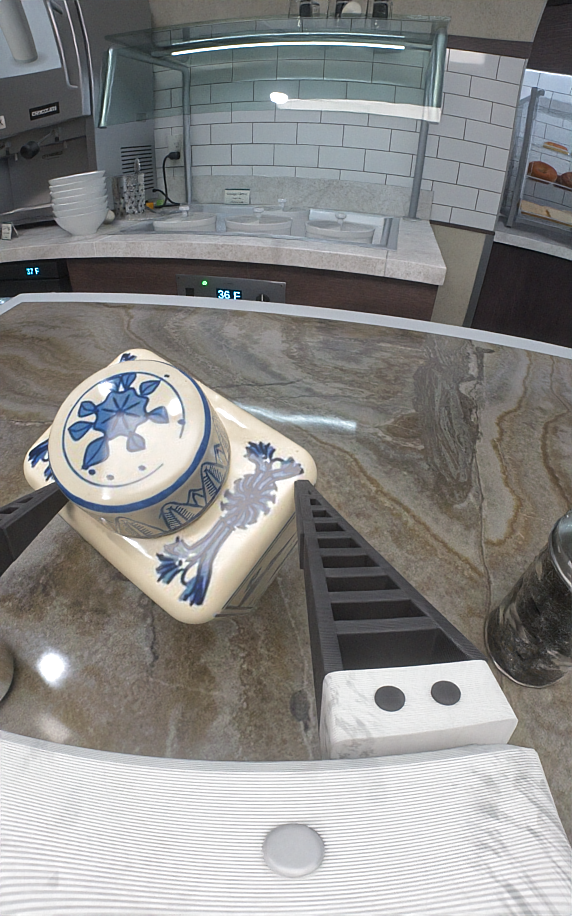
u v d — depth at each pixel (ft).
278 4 2.769
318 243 2.660
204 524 0.467
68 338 2.165
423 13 2.613
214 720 0.791
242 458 0.497
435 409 1.727
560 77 3.893
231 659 0.899
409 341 2.252
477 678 0.183
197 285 2.892
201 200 4.366
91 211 2.825
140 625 0.947
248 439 0.508
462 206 3.871
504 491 1.358
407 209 3.984
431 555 1.146
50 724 0.736
